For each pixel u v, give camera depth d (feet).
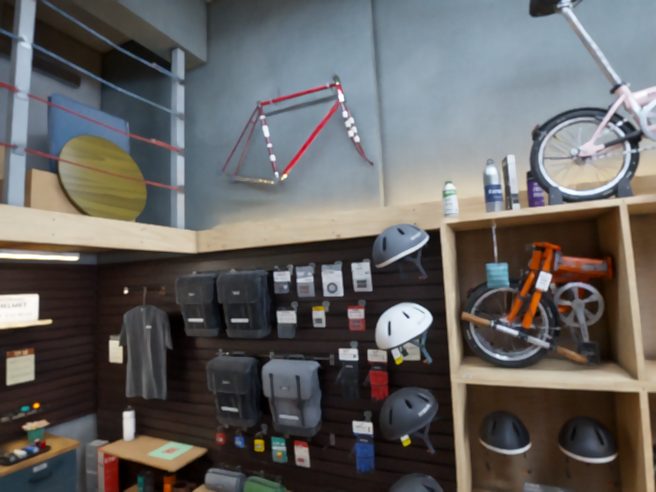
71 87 9.974
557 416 5.650
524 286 5.176
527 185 5.461
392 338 4.959
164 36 7.904
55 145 6.578
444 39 6.826
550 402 5.704
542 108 6.058
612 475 5.287
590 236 5.628
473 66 6.574
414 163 6.921
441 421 6.101
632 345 4.409
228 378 7.218
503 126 6.301
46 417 8.688
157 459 7.646
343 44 7.426
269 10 8.287
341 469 6.781
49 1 8.697
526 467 5.777
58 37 9.719
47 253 7.213
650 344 5.213
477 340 5.433
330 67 7.517
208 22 9.076
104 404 9.687
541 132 4.943
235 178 8.294
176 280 8.064
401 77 7.136
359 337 6.806
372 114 7.061
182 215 8.058
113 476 8.773
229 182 8.433
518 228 6.070
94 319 10.008
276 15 8.193
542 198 5.342
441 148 6.727
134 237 6.798
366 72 7.171
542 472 5.677
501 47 6.389
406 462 6.294
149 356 8.297
